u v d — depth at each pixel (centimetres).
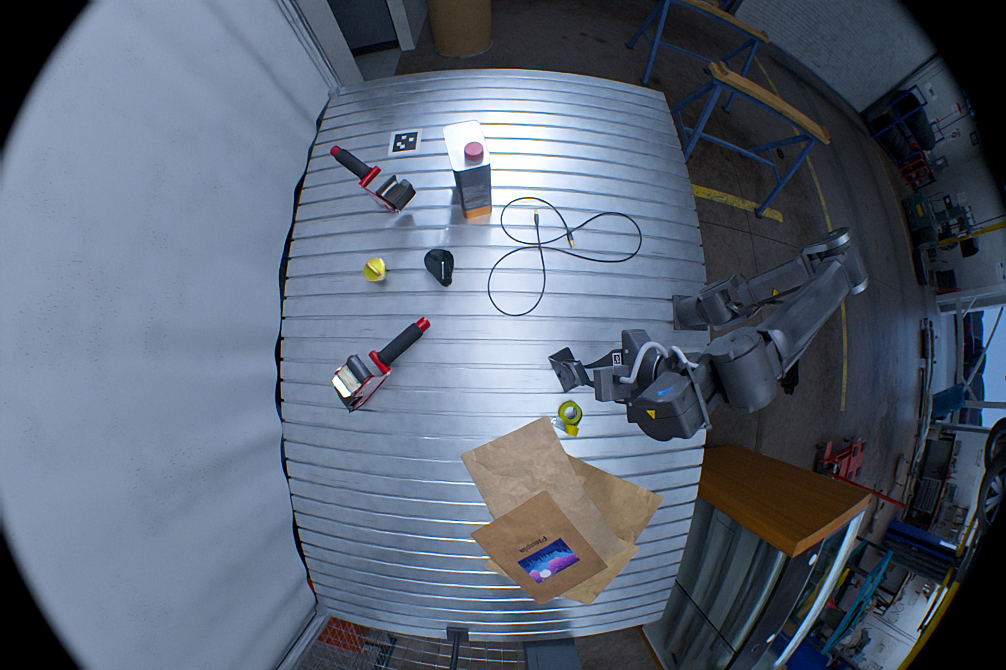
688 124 149.0
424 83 66.1
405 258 63.6
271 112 45.7
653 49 122.6
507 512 60.8
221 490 39.4
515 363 62.5
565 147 64.9
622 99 65.9
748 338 22.5
